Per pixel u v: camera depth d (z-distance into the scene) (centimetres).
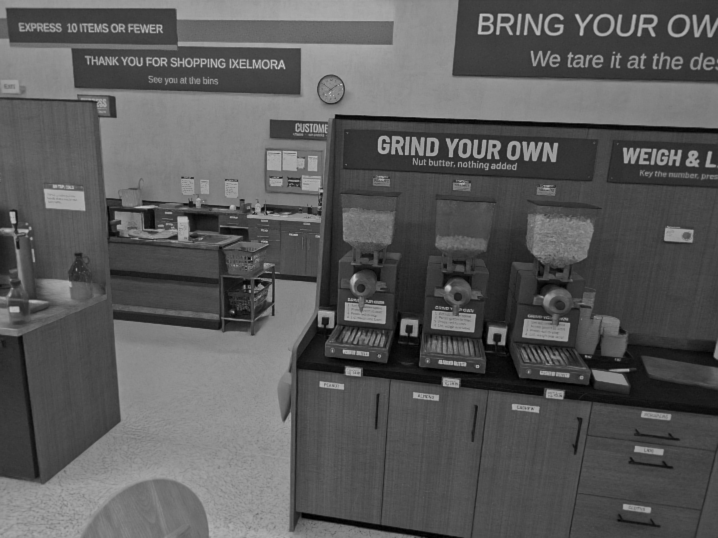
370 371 209.8
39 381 250.3
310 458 226.5
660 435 198.2
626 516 208.3
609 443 202.3
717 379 211.3
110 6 710.8
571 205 204.1
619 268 247.3
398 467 220.3
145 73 722.4
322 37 674.2
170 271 482.7
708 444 195.9
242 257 505.1
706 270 241.1
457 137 244.3
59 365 263.2
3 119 282.4
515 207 248.6
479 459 213.2
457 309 210.3
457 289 208.3
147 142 748.4
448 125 244.9
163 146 745.8
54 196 288.0
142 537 148.6
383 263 226.5
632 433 199.8
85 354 282.7
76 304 274.5
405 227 259.8
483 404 207.2
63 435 270.5
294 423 221.4
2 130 284.1
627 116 395.8
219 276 477.1
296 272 687.2
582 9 381.9
